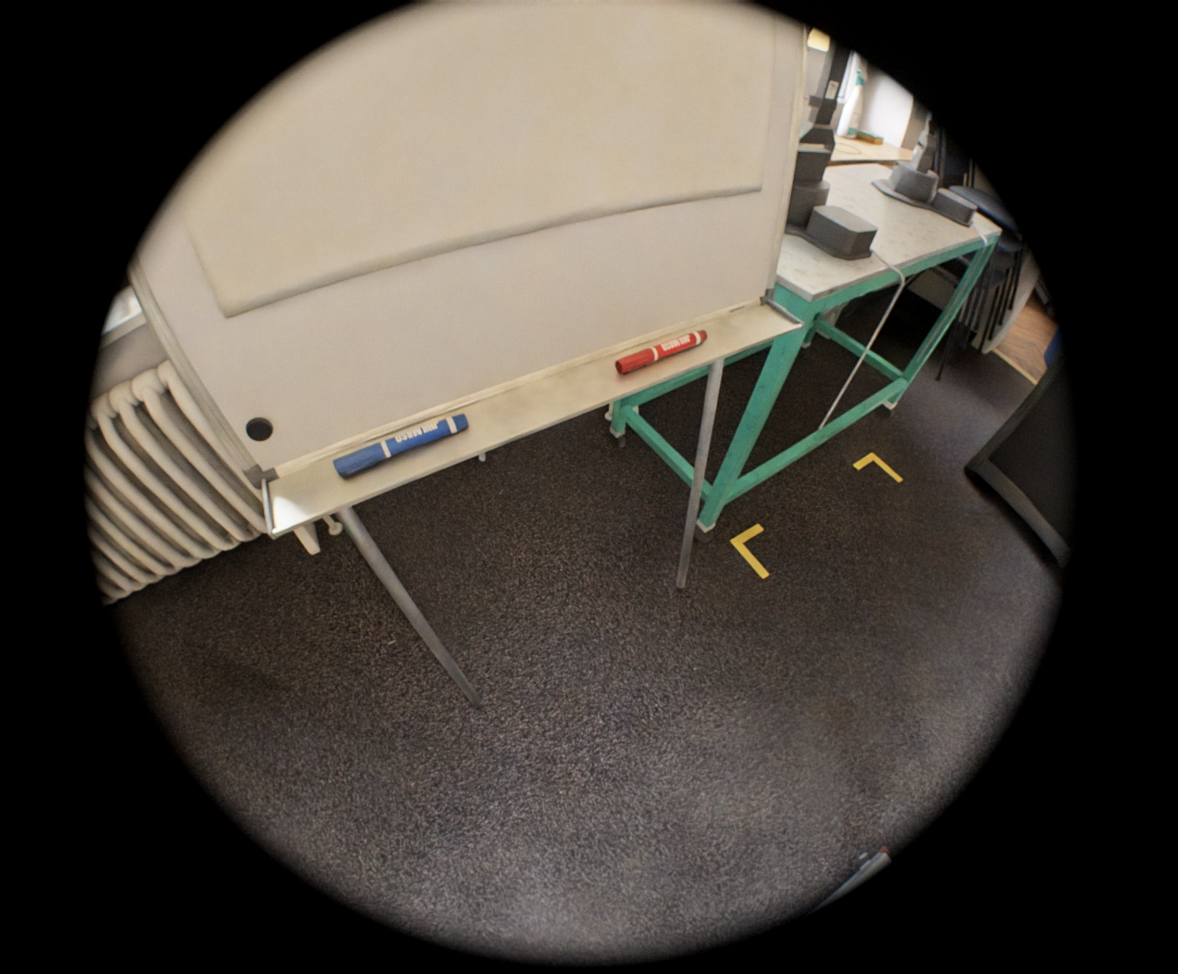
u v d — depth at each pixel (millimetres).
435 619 1139
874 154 1300
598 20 307
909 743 942
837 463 1506
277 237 296
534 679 1051
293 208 291
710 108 403
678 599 1188
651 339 549
